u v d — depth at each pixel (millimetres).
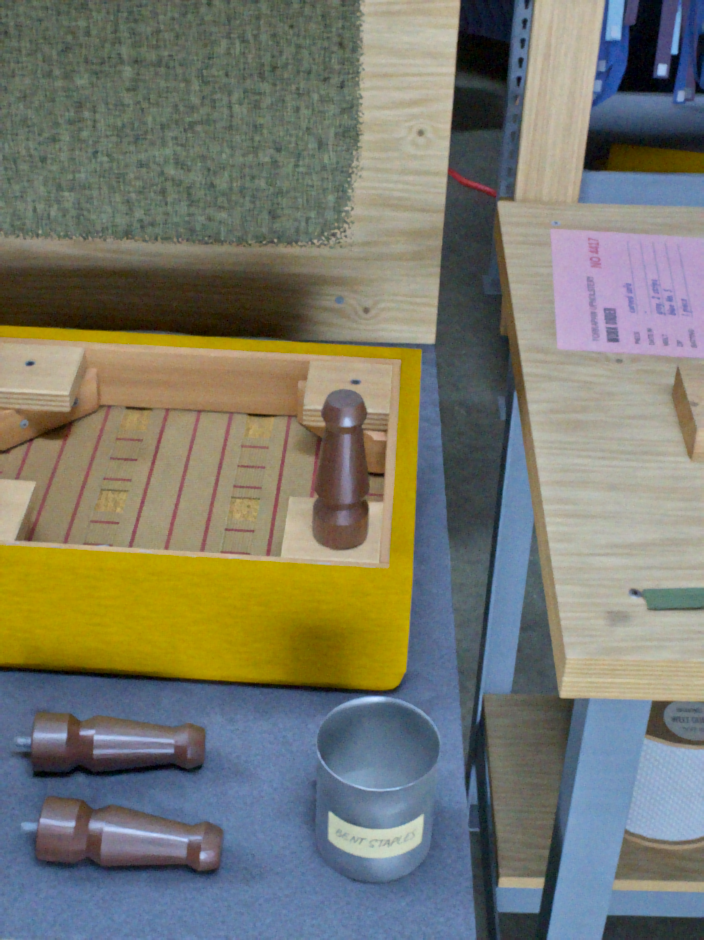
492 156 3654
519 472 1689
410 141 1493
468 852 1090
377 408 1317
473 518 2542
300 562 1151
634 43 3353
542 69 1431
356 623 1159
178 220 1445
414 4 1410
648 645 1006
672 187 2597
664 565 1072
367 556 1159
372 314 1613
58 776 1136
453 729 1185
